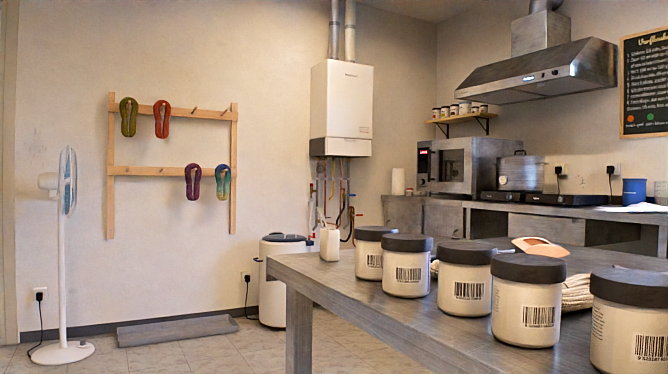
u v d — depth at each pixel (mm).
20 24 2414
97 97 2632
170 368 2229
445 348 342
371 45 3597
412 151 3834
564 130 2825
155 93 2797
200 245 2967
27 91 2447
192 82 2910
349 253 751
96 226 2650
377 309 430
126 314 2746
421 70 3861
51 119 2513
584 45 2338
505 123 3260
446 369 340
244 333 2780
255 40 3114
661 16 2279
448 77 3811
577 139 2743
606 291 277
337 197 3479
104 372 2145
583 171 2707
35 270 2492
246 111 3098
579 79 2376
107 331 2687
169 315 2877
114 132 2686
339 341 2677
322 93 3138
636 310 264
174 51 2846
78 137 2588
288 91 3250
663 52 2266
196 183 2806
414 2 3477
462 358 325
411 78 3808
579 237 2083
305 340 708
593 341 292
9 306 2417
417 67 3838
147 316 2809
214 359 2363
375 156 3645
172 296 2884
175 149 2870
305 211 3346
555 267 324
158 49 2797
